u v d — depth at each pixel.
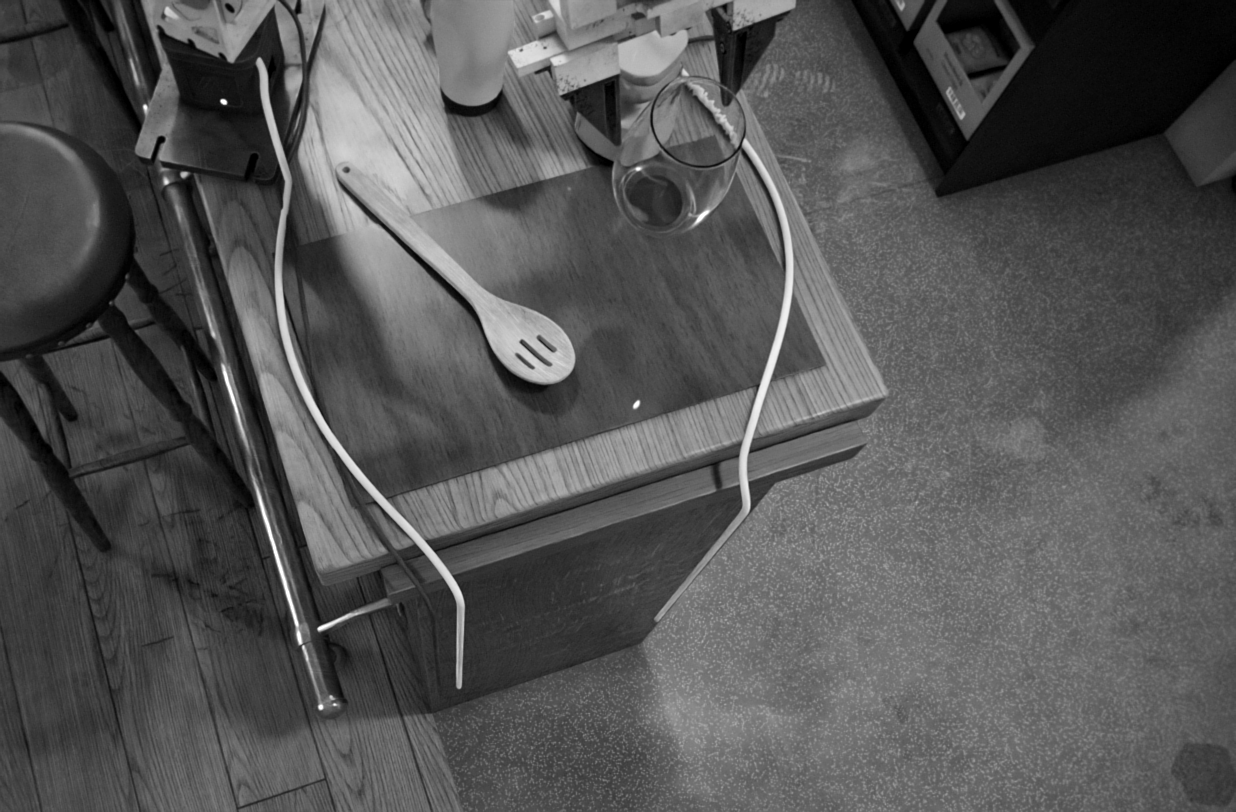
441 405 0.844
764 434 0.854
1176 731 1.889
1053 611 1.945
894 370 2.077
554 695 1.864
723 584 1.936
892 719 1.875
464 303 0.872
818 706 1.877
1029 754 1.866
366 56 0.944
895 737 1.866
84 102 2.185
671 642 1.900
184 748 1.813
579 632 1.564
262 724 1.830
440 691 1.183
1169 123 2.232
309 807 1.792
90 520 1.782
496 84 0.903
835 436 0.890
